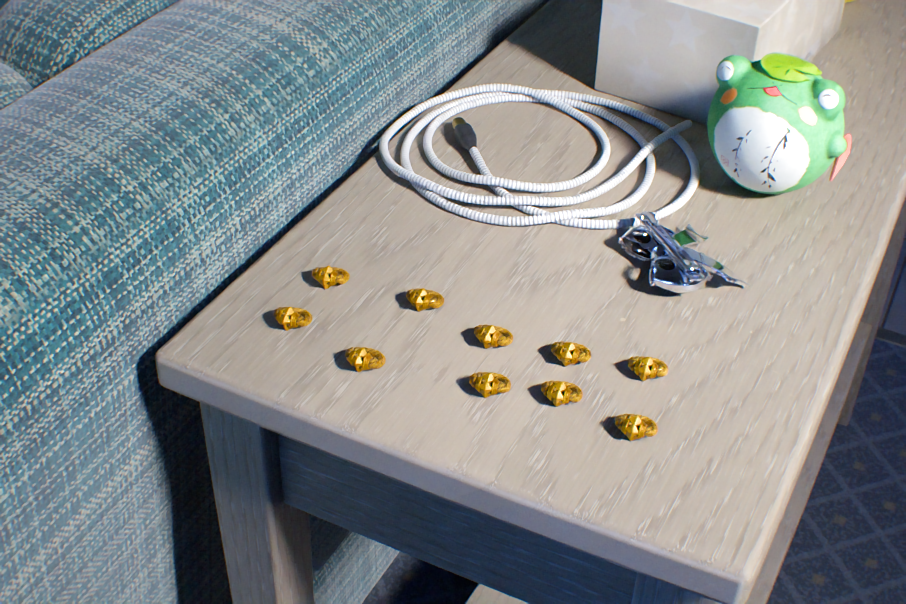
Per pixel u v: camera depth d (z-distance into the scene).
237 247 0.738
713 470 0.595
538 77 0.922
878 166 0.832
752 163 0.757
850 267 0.735
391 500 0.677
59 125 0.691
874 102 0.909
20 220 0.624
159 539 0.785
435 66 0.918
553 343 0.671
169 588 0.831
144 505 0.746
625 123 0.857
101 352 0.642
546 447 0.606
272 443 0.693
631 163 0.809
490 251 0.739
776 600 1.505
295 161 0.776
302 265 0.723
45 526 0.642
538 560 0.647
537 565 0.649
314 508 0.714
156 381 0.700
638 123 0.869
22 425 0.597
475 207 0.777
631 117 0.876
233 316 0.683
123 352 0.660
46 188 0.646
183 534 0.819
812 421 0.626
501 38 1.016
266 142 0.752
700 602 0.589
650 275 0.711
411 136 0.836
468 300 0.700
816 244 0.754
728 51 0.830
